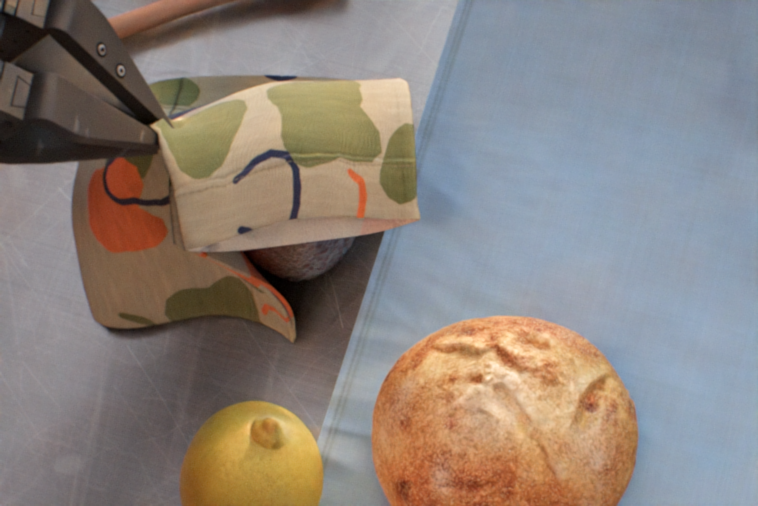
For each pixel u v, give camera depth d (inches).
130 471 32.41
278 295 31.50
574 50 33.47
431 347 30.24
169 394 32.74
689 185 32.25
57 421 32.96
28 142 28.64
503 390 29.37
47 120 27.30
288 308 31.92
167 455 32.38
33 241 34.20
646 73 33.08
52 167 34.63
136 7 35.43
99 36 28.48
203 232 29.19
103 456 32.59
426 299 32.43
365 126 30.01
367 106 30.18
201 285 32.65
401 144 30.14
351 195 29.79
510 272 32.32
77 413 32.94
